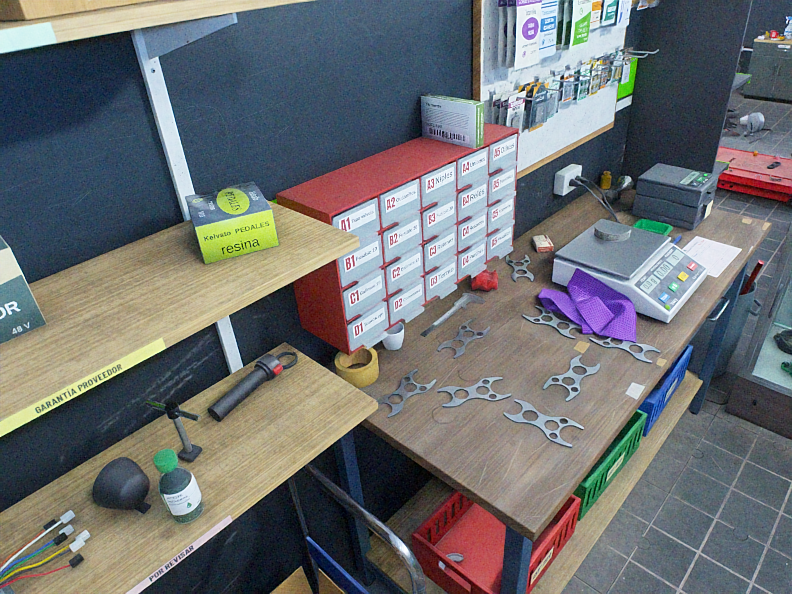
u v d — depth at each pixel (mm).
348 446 1388
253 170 999
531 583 1466
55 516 834
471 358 1309
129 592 728
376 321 1149
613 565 1743
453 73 1307
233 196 832
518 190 1715
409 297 1206
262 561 1406
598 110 1886
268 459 909
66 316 689
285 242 823
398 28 1134
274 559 1440
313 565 1421
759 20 6159
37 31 449
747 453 2071
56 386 573
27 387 575
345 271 1030
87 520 826
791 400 2038
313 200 1009
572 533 1631
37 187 750
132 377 959
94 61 749
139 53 776
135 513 832
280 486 1357
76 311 698
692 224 1752
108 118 788
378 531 984
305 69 1005
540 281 1576
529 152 1641
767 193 3913
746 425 2187
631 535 1826
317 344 1281
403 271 1159
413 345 1366
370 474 1645
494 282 1542
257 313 1119
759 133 5207
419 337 1392
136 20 503
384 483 1724
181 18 532
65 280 770
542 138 1670
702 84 1924
